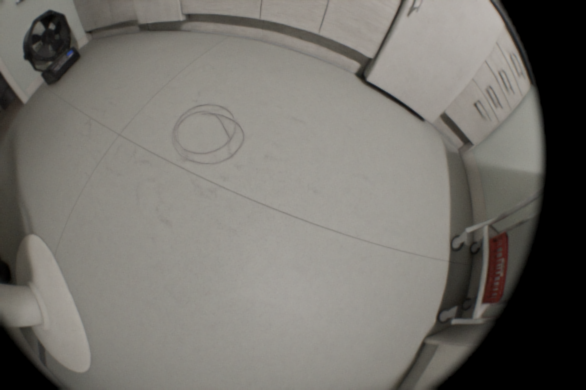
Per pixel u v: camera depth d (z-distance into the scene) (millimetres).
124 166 407
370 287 278
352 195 404
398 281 272
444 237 315
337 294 279
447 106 427
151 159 423
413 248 317
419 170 460
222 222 360
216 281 295
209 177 410
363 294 271
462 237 239
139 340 185
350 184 420
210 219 361
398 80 536
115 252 293
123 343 165
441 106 456
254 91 573
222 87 576
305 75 655
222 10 653
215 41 785
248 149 455
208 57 687
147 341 189
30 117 509
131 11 725
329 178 426
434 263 274
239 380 154
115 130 466
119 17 777
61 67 670
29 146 401
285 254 331
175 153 437
